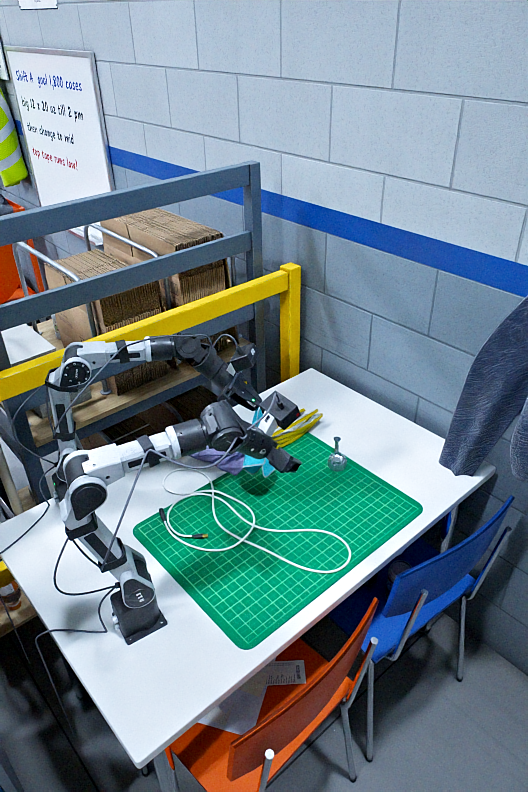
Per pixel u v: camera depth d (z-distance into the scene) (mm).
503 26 1195
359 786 1624
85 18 2349
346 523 1444
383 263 1677
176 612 1247
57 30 2553
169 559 1362
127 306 1682
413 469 1608
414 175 1489
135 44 2164
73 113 2706
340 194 1699
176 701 1087
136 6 2073
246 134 1900
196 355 1350
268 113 1790
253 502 1511
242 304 1800
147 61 2149
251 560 1355
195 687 1109
